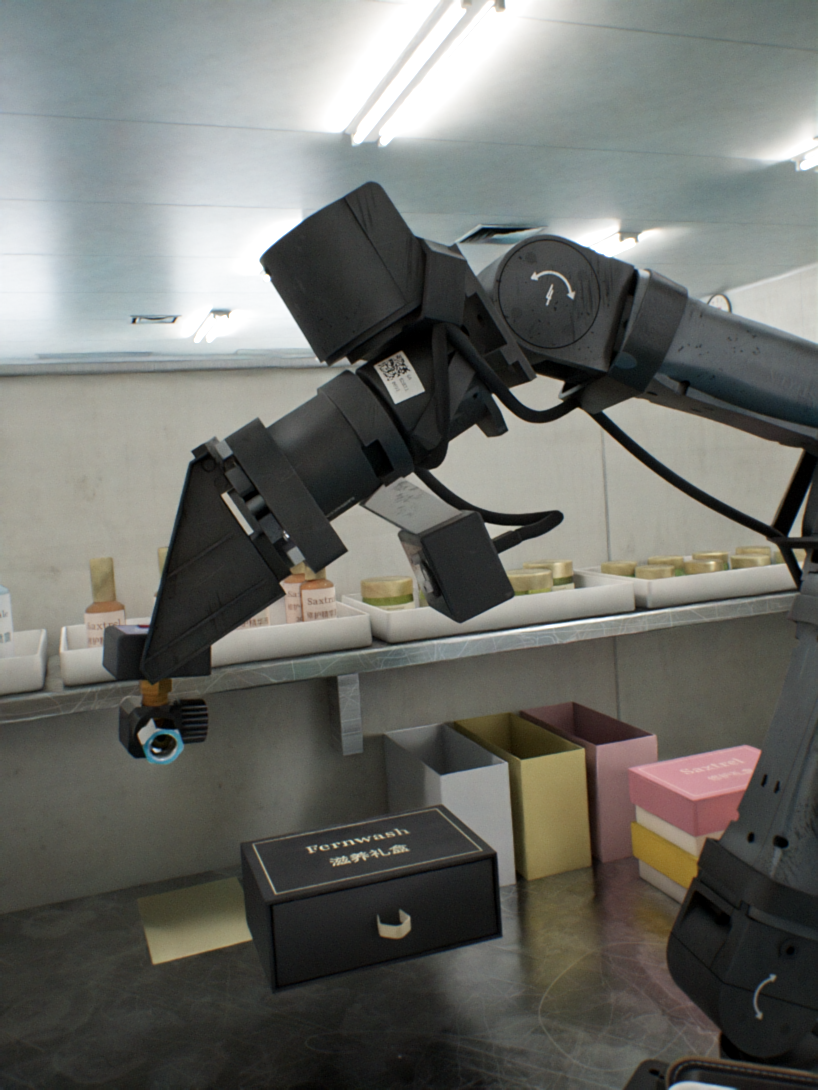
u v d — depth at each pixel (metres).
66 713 0.753
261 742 1.010
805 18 3.386
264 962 0.647
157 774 0.973
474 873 0.668
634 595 0.982
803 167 4.962
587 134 4.427
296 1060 0.652
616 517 1.155
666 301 0.462
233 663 0.813
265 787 1.012
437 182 5.000
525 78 3.740
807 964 0.498
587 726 1.087
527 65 3.620
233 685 0.798
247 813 1.006
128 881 0.966
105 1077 0.648
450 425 0.451
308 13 3.101
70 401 0.935
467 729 1.027
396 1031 0.678
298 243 0.425
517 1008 0.697
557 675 1.132
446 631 0.880
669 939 0.540
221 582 0.422
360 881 0.641
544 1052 0.642
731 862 0.514
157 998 0.745
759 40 3.541
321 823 1.035
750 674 1.231
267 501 0.406
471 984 0.734
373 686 1.052
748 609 0.981
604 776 0.937
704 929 0.521
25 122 3.833
